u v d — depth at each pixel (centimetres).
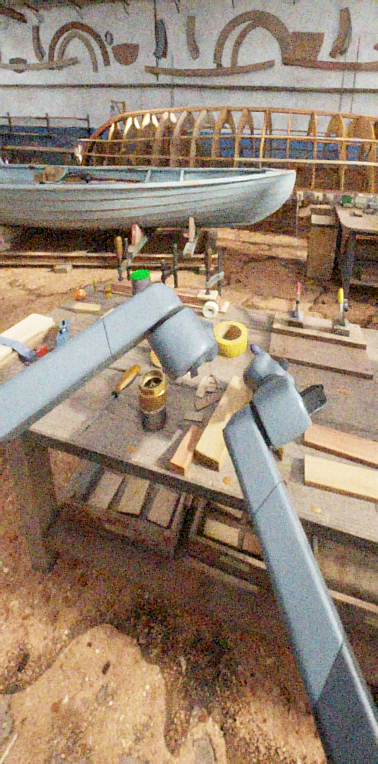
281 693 74.6
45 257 288.9
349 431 64.5
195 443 59.6
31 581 90.7
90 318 100.0
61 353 35.8
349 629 73.9
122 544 87.7
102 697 73.4
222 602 77.5
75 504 89.1
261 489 37.7
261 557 84.7
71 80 893.0
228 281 283.1
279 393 44.7
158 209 290.1
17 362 80.3
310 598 30.5
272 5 715.5
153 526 84.7
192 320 41.8
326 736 25.1
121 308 40.5
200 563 84.4
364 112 722.3
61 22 856.7
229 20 746.7
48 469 88.5
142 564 83.8
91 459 60.0
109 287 111.8
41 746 67.4
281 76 748.4
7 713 71.0
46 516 89.3
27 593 88.4
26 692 73.7
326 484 53.2
